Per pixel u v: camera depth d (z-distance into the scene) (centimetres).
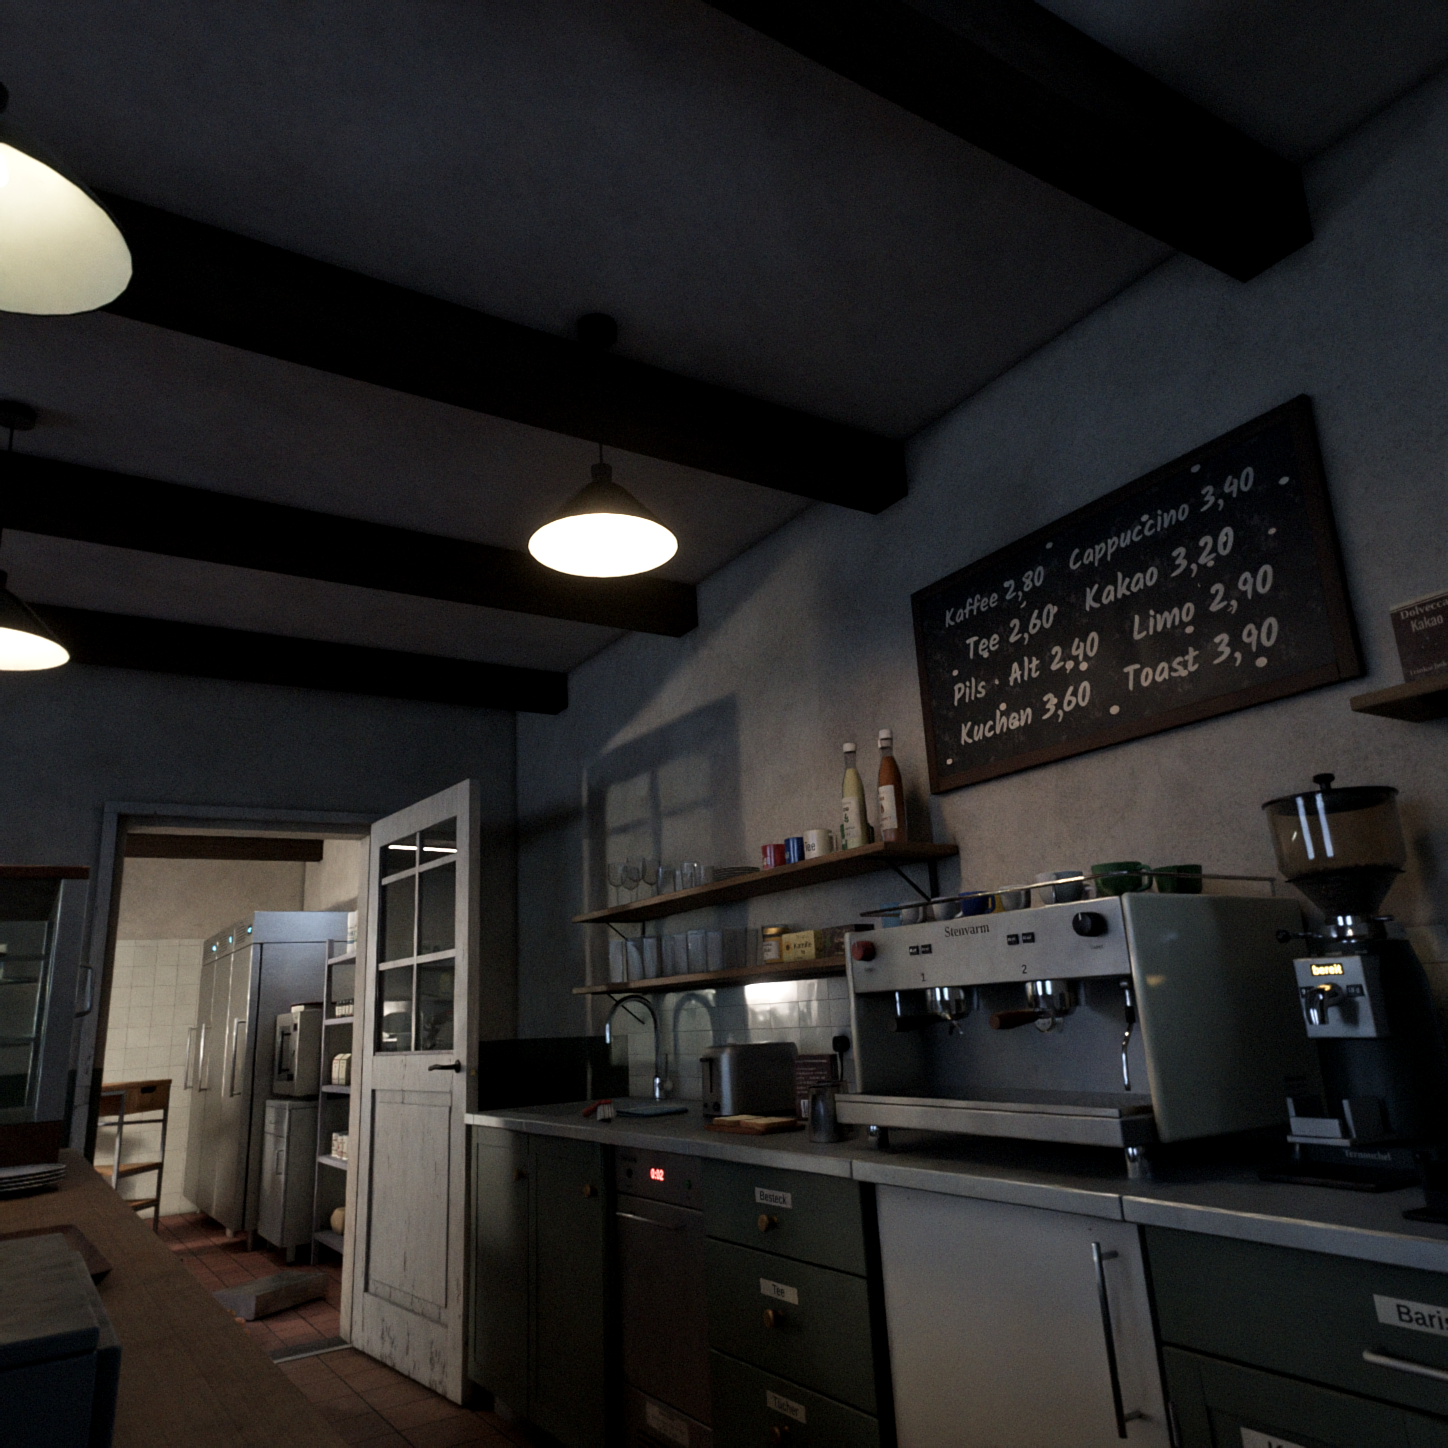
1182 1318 147.8
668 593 395.5
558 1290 306.1
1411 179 198.5
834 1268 208.4
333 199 210.0
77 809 435.0
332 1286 544.4
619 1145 279.7
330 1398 376.9
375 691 455.0
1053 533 256.7
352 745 498.5
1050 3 177.9
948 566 289.2
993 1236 178.3
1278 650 207.9
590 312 245.9
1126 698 235.6
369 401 276.0
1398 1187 151.7
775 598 357.6
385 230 218.4
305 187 206.9
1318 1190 152.5
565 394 250.9
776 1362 220.6
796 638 345.4
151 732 455.6
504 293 238.3
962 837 275.7
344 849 816.4
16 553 350.5
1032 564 261.8
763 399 283.9
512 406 252.1
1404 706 176.1
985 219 224.2
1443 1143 158.4
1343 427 203.8
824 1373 207.9
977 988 213.8
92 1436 59.1
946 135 202.4
